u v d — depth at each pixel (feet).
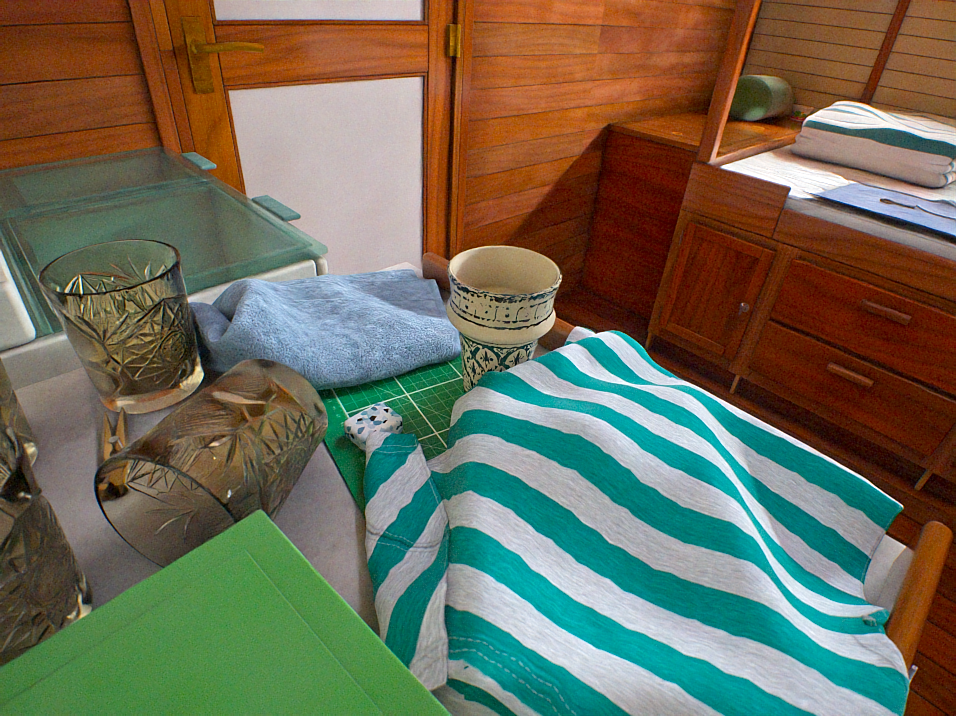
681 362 6.714
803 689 0.682
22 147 3.021
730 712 0.656
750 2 4.611
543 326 1.195
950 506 4.956
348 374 1.342
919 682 3.580
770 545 0.976
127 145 3.394
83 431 1.216
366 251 5.193
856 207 4.733
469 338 1.217
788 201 5.077
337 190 4.671
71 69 3.017
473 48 4.925
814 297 5.077
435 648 0.724
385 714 0.573
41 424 1.225
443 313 1.698
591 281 8.058
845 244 4.768
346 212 4.837
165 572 0.692
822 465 1.115
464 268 1.276
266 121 3.982
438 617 0.754
